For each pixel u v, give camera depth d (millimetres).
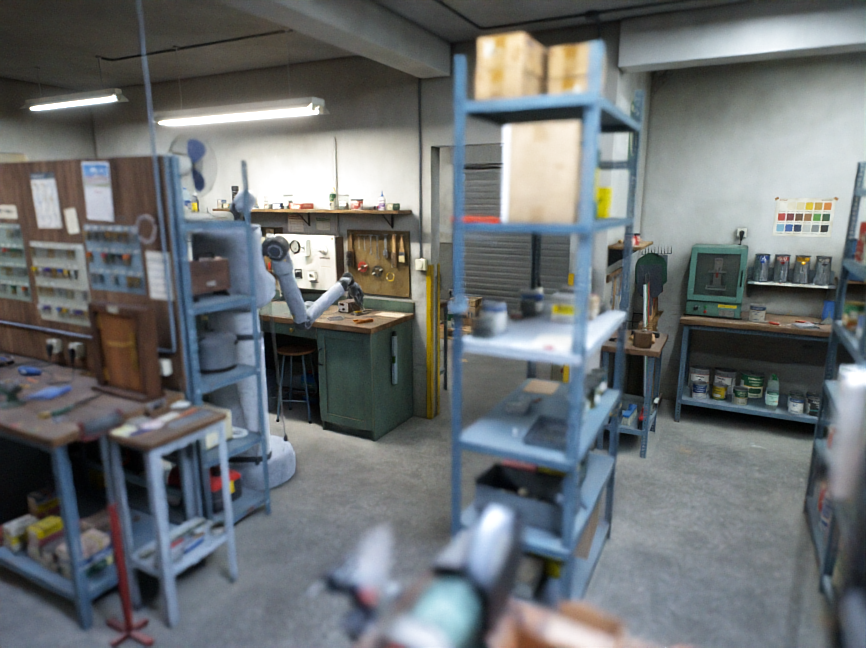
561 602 1343
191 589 2720
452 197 8009
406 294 4664
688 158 4836
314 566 2891
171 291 2652
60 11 3417
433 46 3875
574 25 3684
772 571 2855
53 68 4916
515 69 2000
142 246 2684
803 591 2710
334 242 4743
